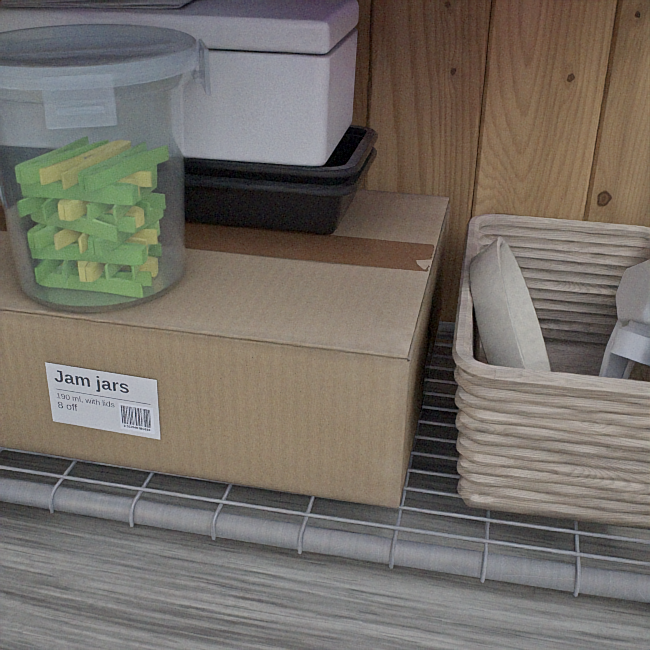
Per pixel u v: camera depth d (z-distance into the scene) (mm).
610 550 590
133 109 630
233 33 591
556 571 527
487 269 584
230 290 583
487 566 533
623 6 674
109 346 554
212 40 595
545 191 755
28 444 610
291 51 591
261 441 563
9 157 682
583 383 490
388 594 552
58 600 543
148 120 632
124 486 584
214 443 573
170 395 562
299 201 649
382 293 582
